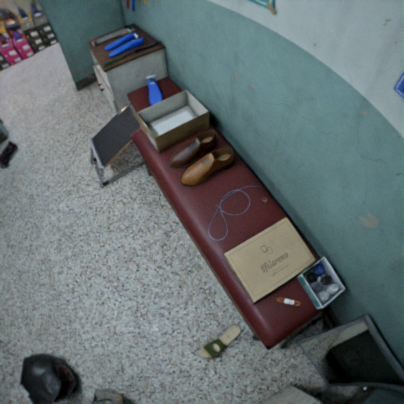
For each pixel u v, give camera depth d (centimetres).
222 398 118.2
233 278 106.3
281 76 80.3
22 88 249.0
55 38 293.9
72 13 155.8
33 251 156.1
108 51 152.2
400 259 66.9
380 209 69.1
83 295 144.6
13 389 114.1
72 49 184.4
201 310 142.1
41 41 284.7
